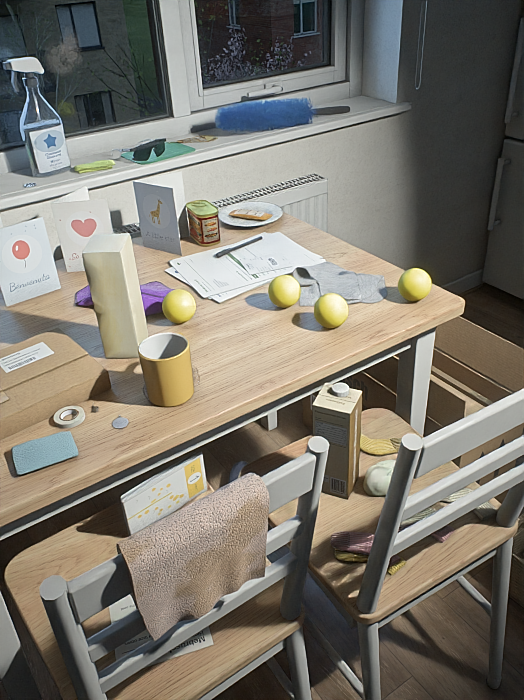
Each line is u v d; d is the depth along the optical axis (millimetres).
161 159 1719
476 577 1601
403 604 1056
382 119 2119
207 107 1953
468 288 2799
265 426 2112
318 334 1192
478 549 1121
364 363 1255
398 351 1301
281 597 1060
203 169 1825
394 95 2116
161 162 1709
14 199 1535
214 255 1491
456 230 2598
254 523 734
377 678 1108
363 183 2197
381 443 1345
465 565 1112
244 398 1040
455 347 1740
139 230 1716
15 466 920
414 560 1108
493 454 933
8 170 1694
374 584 968
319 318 1182
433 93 2197
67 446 944
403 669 1415
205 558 712
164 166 1715
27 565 1141
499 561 1202
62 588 620
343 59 2155
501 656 1324
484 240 2735
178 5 1774
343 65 2166
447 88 2224
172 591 711
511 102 2322
